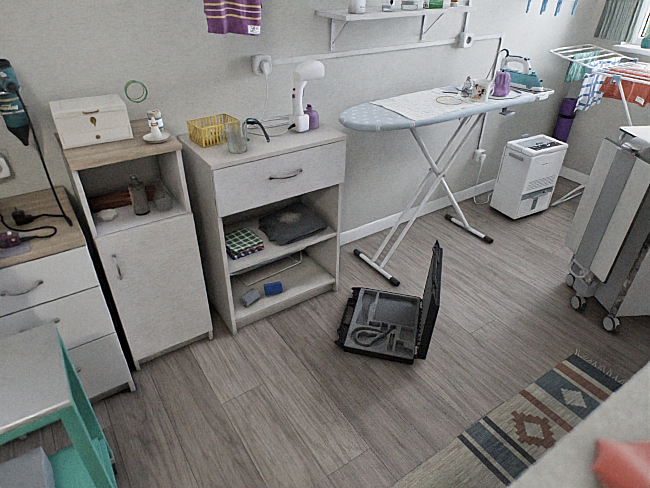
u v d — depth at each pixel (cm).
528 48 290.0
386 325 213.3
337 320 219.2
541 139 293.0
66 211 153.5
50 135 160.9
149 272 169.9
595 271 207.1
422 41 237.4
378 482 152.3
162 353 198.6
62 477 130.5
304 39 198.9
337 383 187.1
